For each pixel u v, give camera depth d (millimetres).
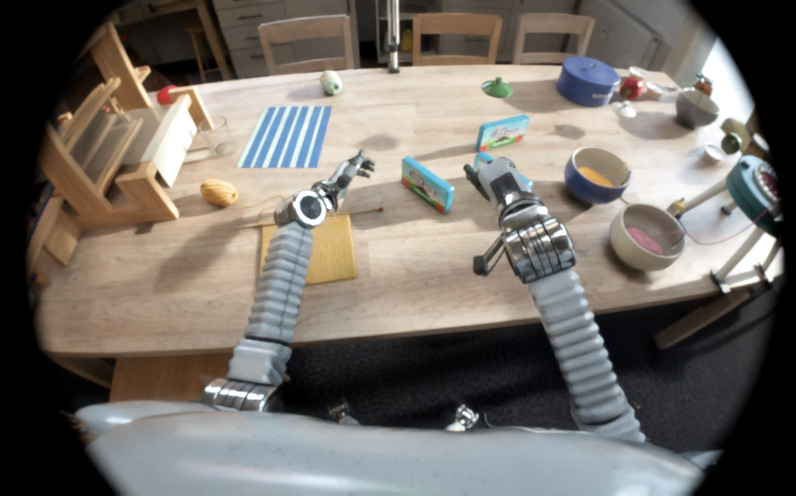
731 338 1345
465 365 1303
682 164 902
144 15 1922
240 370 417
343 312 627
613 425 356
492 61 1414
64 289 638
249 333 445
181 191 809
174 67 2747
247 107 1027
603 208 790
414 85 1102
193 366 847
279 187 817
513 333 1381
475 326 623
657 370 1278
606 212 782
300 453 110
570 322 366
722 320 1400
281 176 839
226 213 767
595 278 675
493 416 1193
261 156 883
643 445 132
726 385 1219
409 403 1220
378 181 832
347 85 1099
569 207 789
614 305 639
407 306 635
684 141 971
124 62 743
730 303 973
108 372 919
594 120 1010
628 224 717
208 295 643
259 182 827
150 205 707
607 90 1003
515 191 447
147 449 104
